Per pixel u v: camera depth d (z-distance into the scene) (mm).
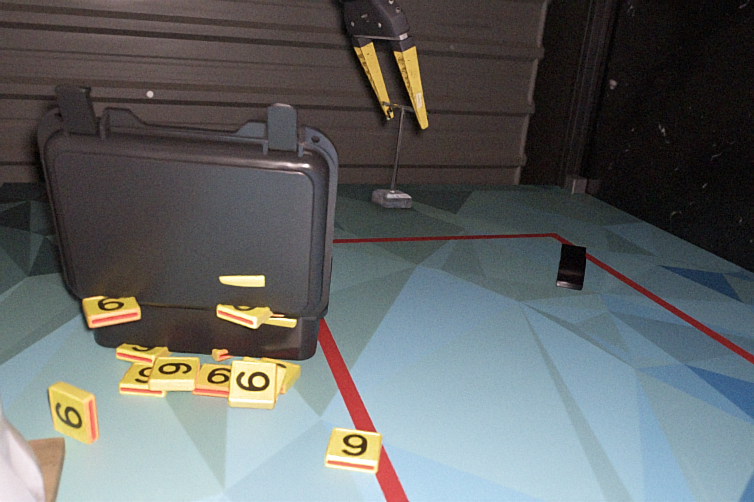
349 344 811
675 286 1090
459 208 1426
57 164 585
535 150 2051
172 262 643
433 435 650
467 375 764
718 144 1251
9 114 1509
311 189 600
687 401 750
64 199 604
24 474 481
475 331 873
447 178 1916
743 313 1006
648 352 857
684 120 1331
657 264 1187
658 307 1001
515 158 1941
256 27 1593
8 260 967
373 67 884
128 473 564
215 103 1631
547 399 730
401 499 561
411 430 655
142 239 628
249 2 1584
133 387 668
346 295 948
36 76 1499
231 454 598
